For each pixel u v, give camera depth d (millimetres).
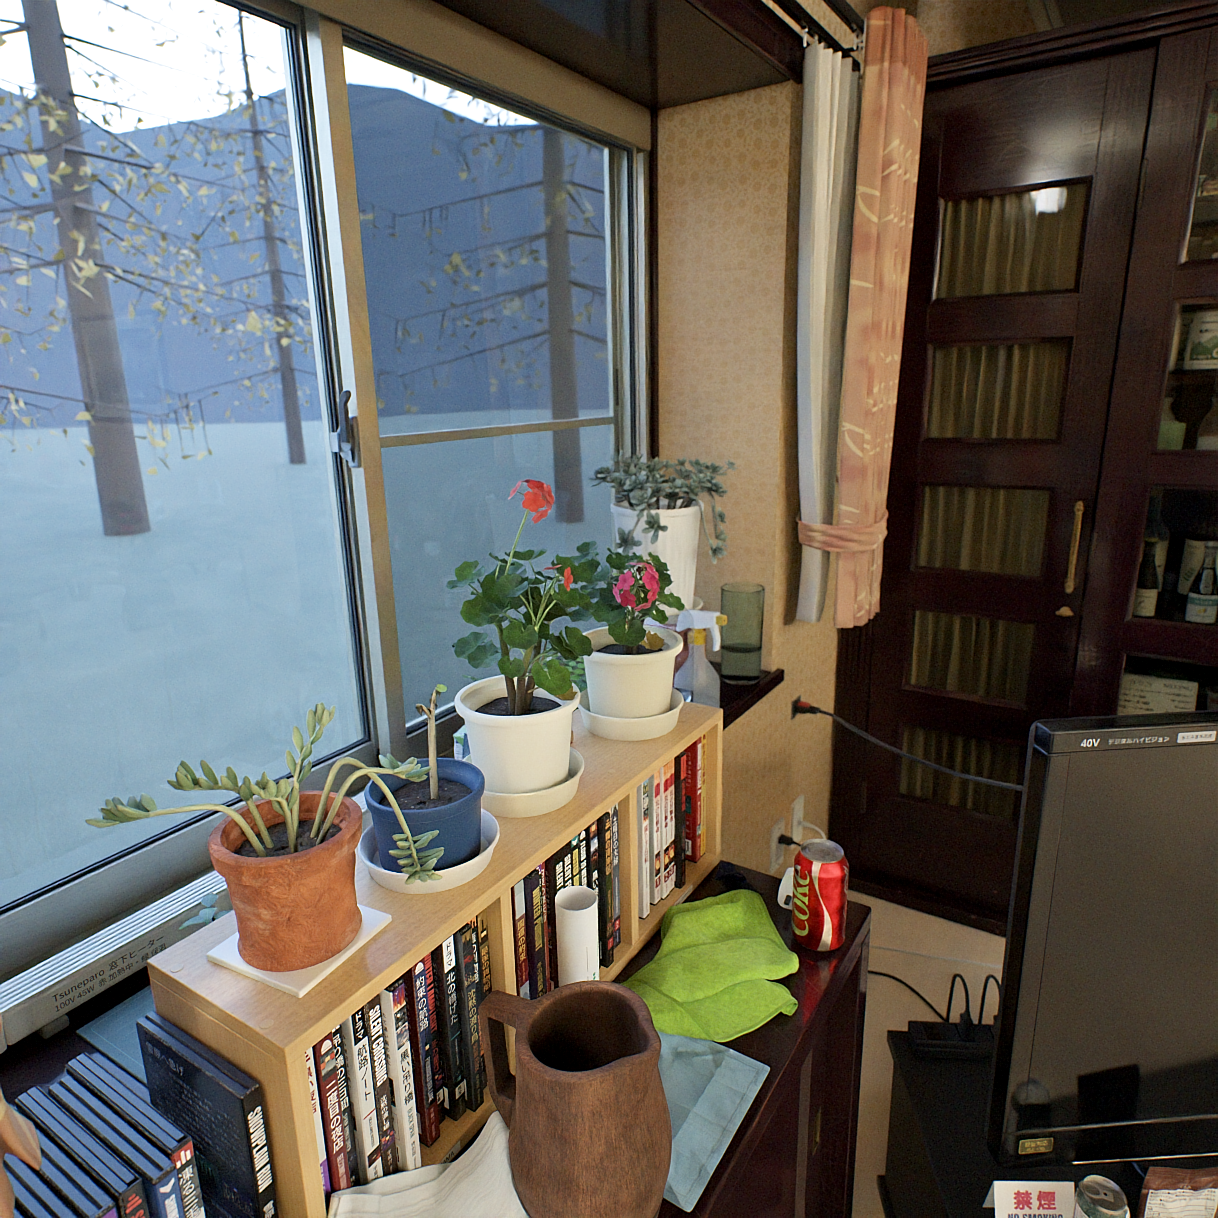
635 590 945
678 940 977
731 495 1782
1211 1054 1016
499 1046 700
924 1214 1188
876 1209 1435
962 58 1715
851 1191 1173
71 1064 605
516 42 1325
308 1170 593
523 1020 659
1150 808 919
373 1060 659
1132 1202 1060
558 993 685
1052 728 886
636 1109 615
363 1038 644
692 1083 806
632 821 941
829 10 1639
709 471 1702
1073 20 1829
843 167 1623
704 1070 820
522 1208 650
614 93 1557
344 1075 643
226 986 621
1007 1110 1007
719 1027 871
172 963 648
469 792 781
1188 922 963
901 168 1545
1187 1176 969
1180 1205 984
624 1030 687
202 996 613
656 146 1687
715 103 1613
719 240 1670
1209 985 989
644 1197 626
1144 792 913
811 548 1750
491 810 853
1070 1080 1008
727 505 1792
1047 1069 1001
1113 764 901
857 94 1630
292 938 621
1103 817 917
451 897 721
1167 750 902
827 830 2358
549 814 855
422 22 1162
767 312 1650
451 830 729
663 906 1053
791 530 1821
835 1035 1097
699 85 1539
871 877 2305
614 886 956
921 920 2182
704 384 1757
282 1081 574
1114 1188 970
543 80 1387
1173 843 933
